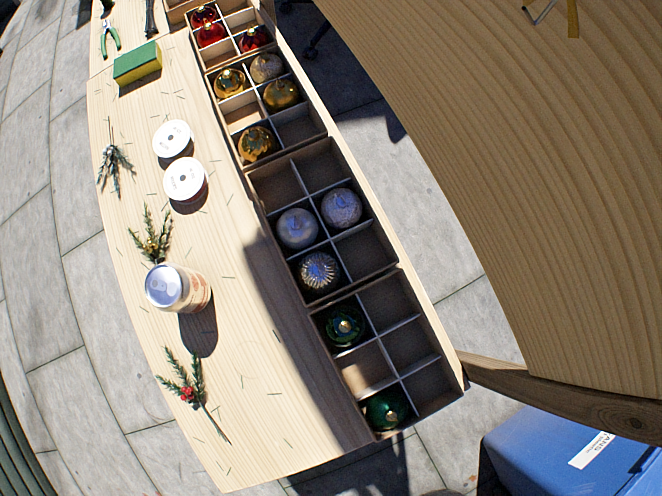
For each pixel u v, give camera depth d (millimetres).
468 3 169
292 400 473
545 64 144
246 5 638
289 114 546
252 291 508
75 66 1556
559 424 892
